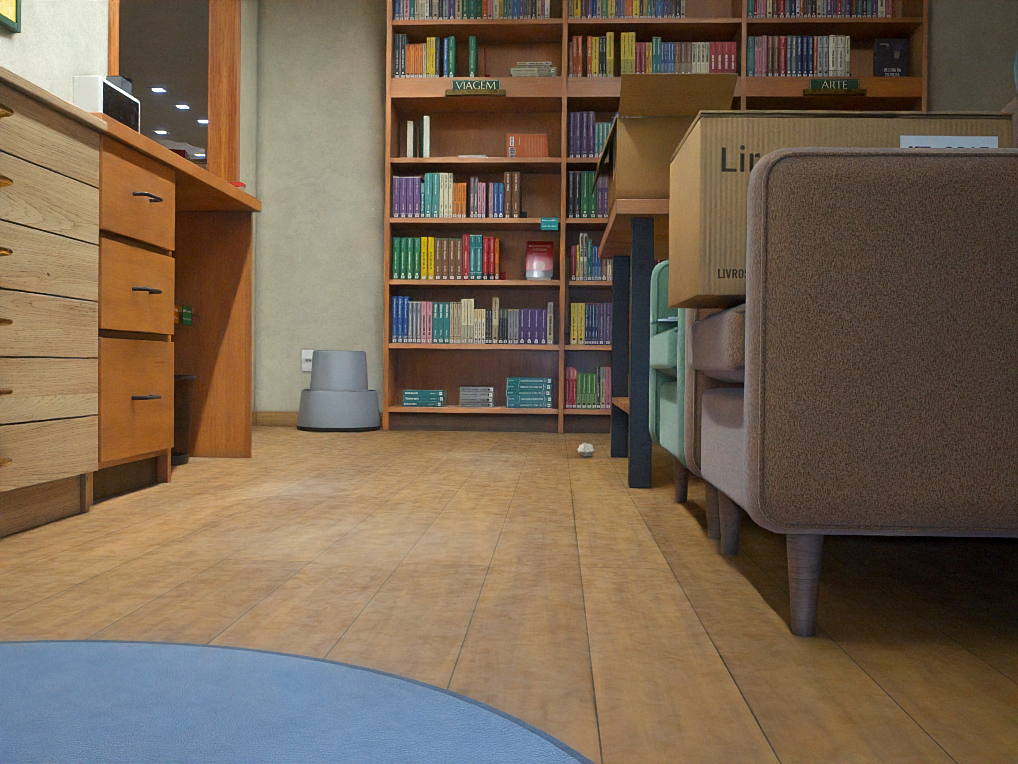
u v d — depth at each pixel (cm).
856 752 83.4
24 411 183.0
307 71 516.4
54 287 193.5
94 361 210.8
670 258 159.5
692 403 171.9
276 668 103.3
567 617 128.0
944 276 112.7
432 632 120.1
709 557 169.5
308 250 518.1
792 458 114.3
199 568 155.9
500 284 483.6
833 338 113.4
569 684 100.9
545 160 481.4
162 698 93.5
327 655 110.1
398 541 181.9
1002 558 170.5
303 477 282.9
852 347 113.3
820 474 114.1
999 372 112.8
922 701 96.4
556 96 480.2
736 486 135.0
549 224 481.7
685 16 504.7
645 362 265.6
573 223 482.9
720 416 148.9
